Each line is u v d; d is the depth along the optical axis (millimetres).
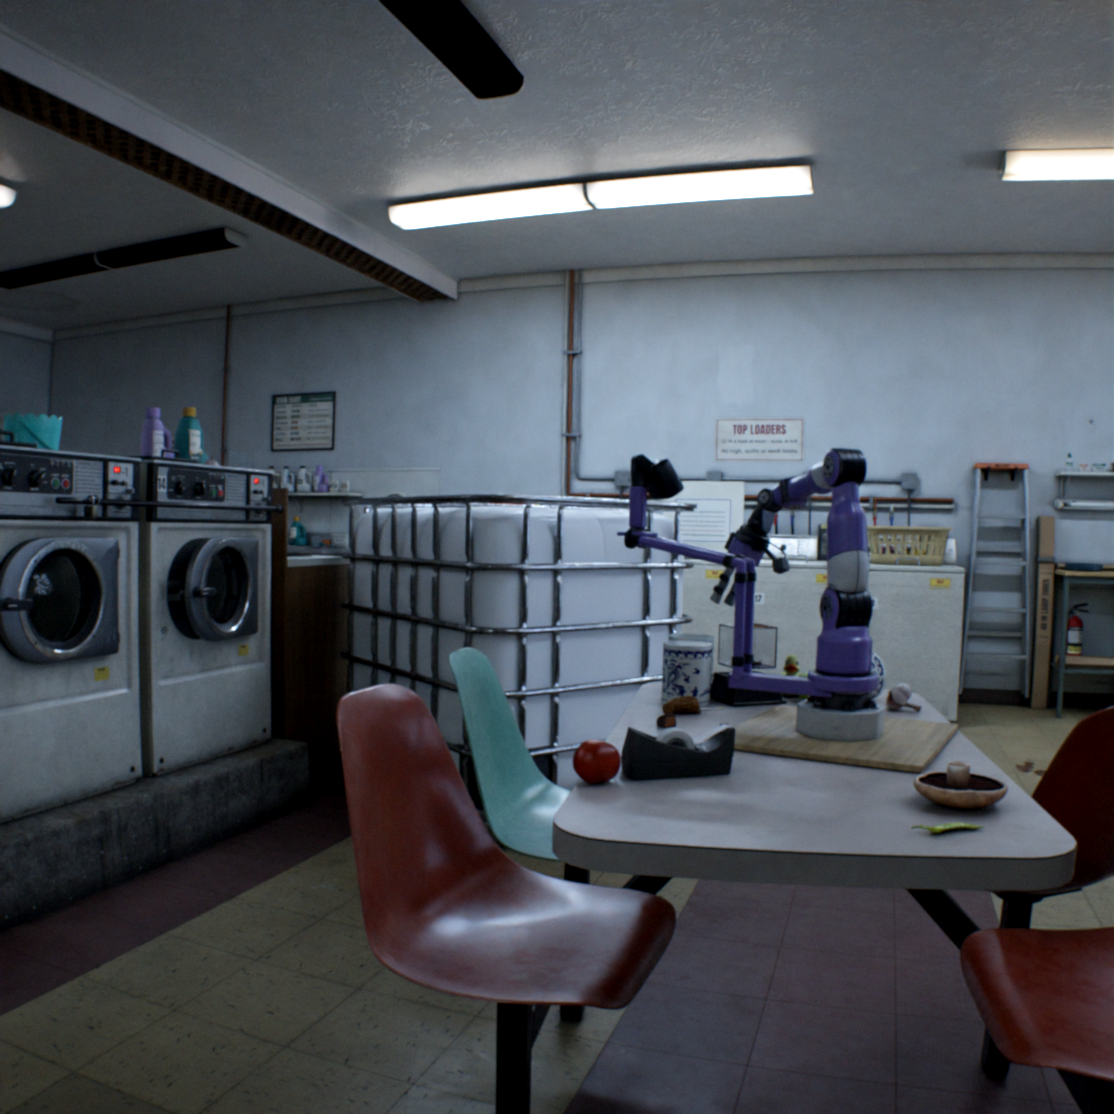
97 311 7949
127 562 2807
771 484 6283
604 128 4224
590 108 4008
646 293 6565
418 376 7213
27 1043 1674
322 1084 1648
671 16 3173
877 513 6034
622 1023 1932
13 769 2368
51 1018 1783
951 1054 1731
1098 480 5511
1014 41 3102
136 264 6210
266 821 3282
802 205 5135
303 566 3773
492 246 6195
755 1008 1987
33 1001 1843
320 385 7534
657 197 4814
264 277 6973
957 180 4537
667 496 1708
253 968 2123
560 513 3199
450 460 7127
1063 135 3844
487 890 1568
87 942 2169
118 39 3272
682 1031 1892
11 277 6468
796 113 3932
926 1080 1644
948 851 941
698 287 6431
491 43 3299
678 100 3885
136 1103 1522
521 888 1587
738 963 2225
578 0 3091
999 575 5754
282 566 3656
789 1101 1606
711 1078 1700
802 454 6201
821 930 2410
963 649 5721
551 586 3212
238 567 3297
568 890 1578
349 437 7441
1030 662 5685
